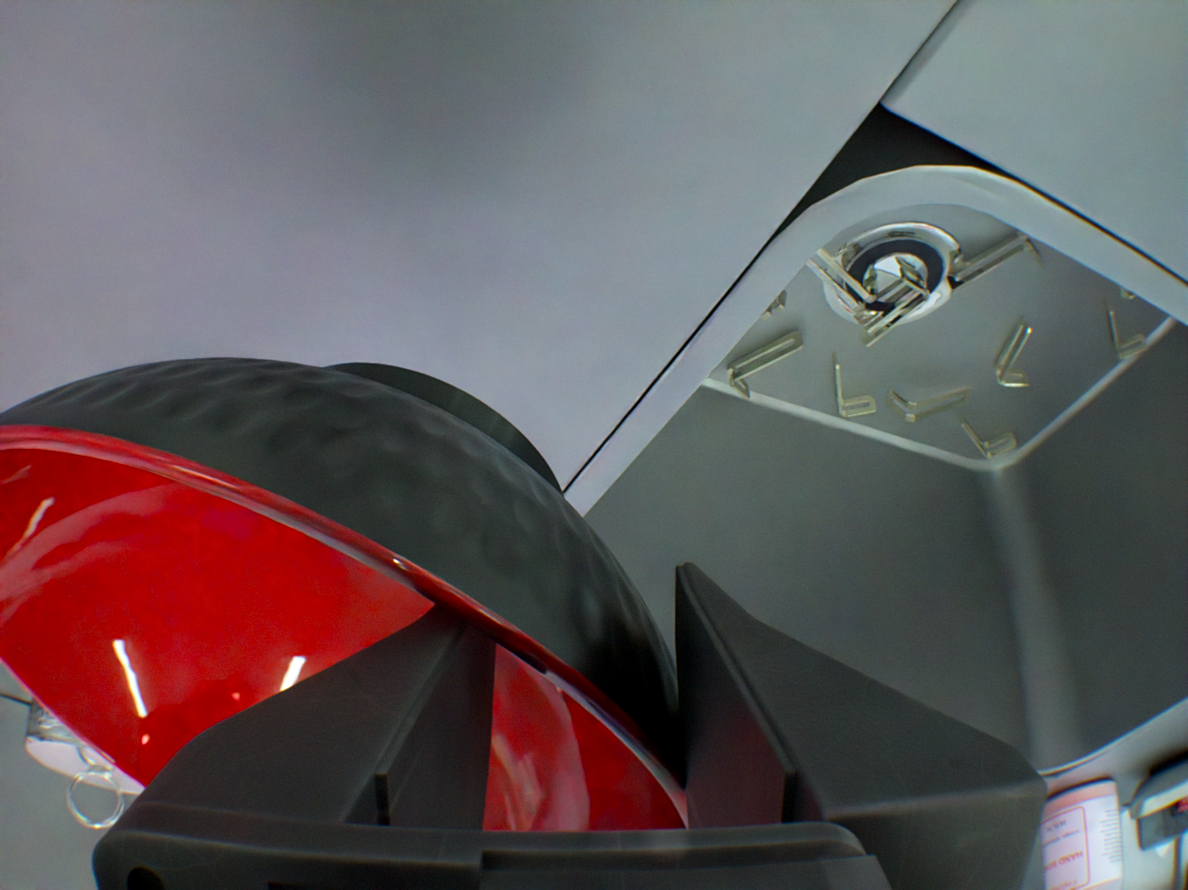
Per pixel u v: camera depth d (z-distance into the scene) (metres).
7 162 0.220
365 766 0.081
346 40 0.198
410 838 0.069
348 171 0.226
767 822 0.085
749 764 0.093
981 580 0.714
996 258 0.586
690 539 0.624
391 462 0.130
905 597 0.671
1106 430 0.686
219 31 0.195
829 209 0.234
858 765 0.078
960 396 0.713
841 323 0.653
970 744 0.080
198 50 0.199
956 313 0.643
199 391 0.134
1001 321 0.648
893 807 0.071
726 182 0.227
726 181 0.227
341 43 0.199
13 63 0.197
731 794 0.101
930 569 0.697
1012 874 0.071
